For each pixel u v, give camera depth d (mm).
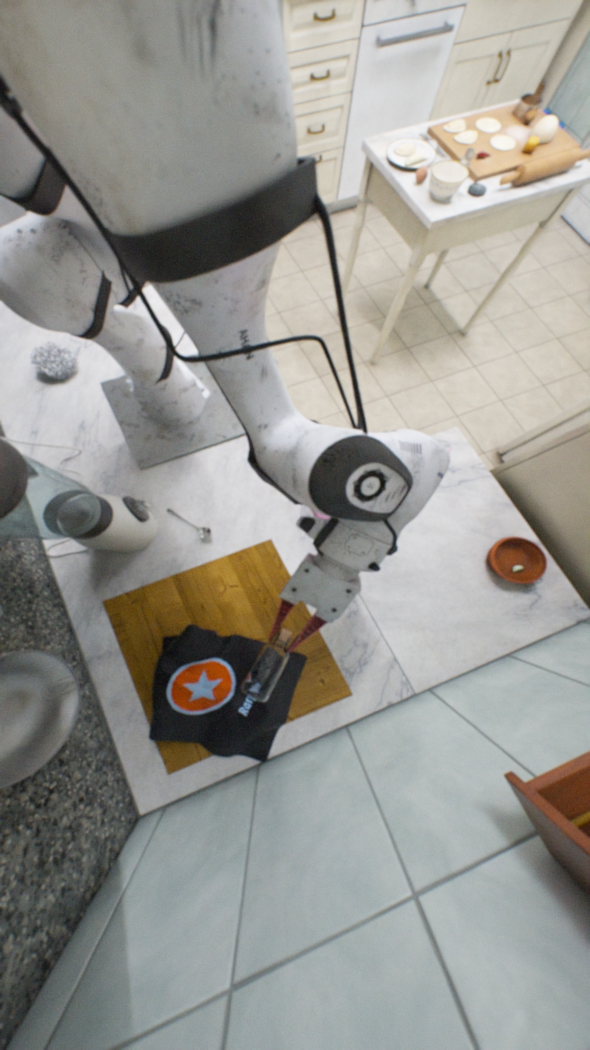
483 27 1471
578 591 660
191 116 97
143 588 622
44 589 586
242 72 96
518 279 1963
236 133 104
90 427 704
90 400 721
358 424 264
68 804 433
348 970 242
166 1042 241
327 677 588
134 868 427
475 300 1920
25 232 320
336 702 578
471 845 296
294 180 128
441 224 1064
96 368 741
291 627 608
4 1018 284
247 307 195
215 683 565
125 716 569
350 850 336
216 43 90
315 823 387
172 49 87
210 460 689
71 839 414
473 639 607
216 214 120
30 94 100
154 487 673
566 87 1790
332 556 304
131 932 338
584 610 623
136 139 100
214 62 91
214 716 568
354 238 1443
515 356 1828
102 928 356
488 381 1786
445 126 1112
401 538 653
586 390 1779
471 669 600
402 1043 198
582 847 205
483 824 310
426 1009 208
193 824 468
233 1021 238
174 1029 246
